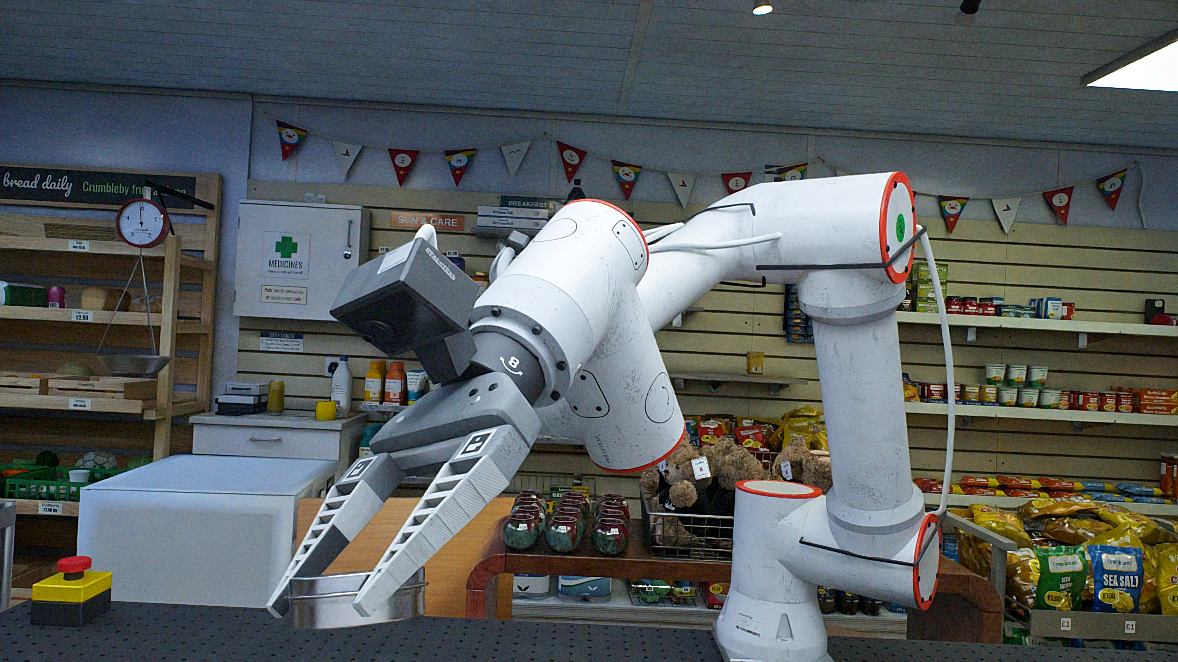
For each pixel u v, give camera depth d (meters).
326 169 3.699
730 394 3.723
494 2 2.524
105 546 2.071
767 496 1.036
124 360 2.916
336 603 0.340
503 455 0.371
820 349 0.893
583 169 3.731
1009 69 2.873
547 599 3.360
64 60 3.331
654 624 3.315
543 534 1.910
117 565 2.073
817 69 2.975
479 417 0.396
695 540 1.775
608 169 3.734
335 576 0.342
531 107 3.663
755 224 0.859
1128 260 3.779
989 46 2.671
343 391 3.559
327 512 0.418
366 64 3.183
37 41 3.113
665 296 0.766
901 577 0.929
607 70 3.106
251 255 3.498
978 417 3.642
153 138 3.660
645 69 3.072
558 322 0.466
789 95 3.296
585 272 0.499
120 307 3.460
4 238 3.267
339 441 3.257
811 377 3.734
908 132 3.752
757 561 1.039
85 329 3.621
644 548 1.830
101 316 3.275
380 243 3.684
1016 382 3.640
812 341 3.678
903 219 0.828
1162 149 3.795
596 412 0.561
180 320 3.424
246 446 3.244
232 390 3.435
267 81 3.476
